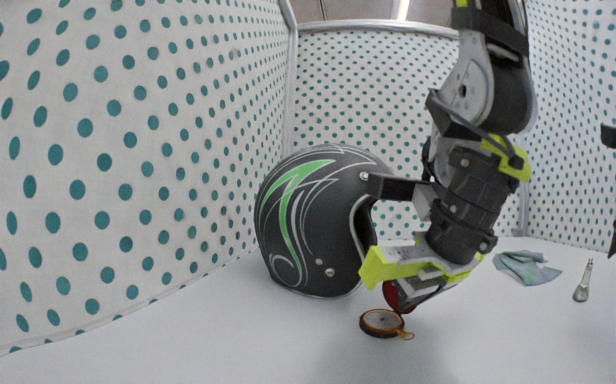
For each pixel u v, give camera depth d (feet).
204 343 0.545
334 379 0.428
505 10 0.203
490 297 0.717
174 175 0.919
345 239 0.864
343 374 0.446
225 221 1.402
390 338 0.601
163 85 0.777
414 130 2.420
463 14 0.268
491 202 0.393
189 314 0.707
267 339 0.618
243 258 1.596
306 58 2.778
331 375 0.445
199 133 1.090
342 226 0.864
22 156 0.175
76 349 0.220
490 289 0.800
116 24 0.415
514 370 0.180
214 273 1.212
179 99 0.898
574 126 0.665
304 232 0.897
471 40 0.303
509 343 0.332
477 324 0.544
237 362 0.481
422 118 2.397
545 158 1.445
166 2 0.615
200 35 0.946
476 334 0.484
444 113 0.481
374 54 2.558
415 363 0.443
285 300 0.934
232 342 0.578
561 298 0.295
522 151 0.333
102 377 0.198
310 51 2.770
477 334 0.482
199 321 0.672
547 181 1.429
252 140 1.801
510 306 0.560
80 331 0.317
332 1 4.021
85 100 0.415
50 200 0.319
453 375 0.332
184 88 0.920
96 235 0.504
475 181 0.416
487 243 0.400
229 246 1.449
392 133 2.484
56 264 0.312
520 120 0.307
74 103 0.371
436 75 2.350
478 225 0.422
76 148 0.417
